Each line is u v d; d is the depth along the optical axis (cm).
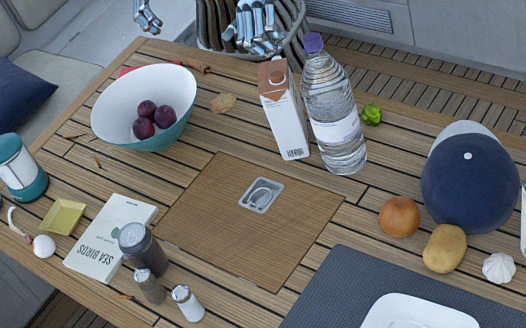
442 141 128.4
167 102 164.7
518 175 123.1
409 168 136.5
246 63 170.7
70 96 218.9
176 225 142.5
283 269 128.8
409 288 118.8
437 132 140.6
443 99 248.6
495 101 241.4
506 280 112.7
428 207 126.3
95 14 271.9
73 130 171.8
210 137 156.9
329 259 127.2
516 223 121.6
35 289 226.3
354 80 267.1
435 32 246.9
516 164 130.0
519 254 117.4
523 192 105.0
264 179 144.4
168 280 133.9
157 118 156.4
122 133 160.8
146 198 149.8
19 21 251.9
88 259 140.6
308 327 119.1
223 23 194.6
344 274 124.3
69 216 151.4
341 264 125.8
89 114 174.2
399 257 123.9
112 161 160.3
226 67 171.8
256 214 139.0
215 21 195.8
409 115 145.6
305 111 154.5
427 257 117.5
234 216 140.1
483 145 123.1
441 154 125.1
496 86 246.0
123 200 149.0
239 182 145.8
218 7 192.8
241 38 130.0
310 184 140.8
